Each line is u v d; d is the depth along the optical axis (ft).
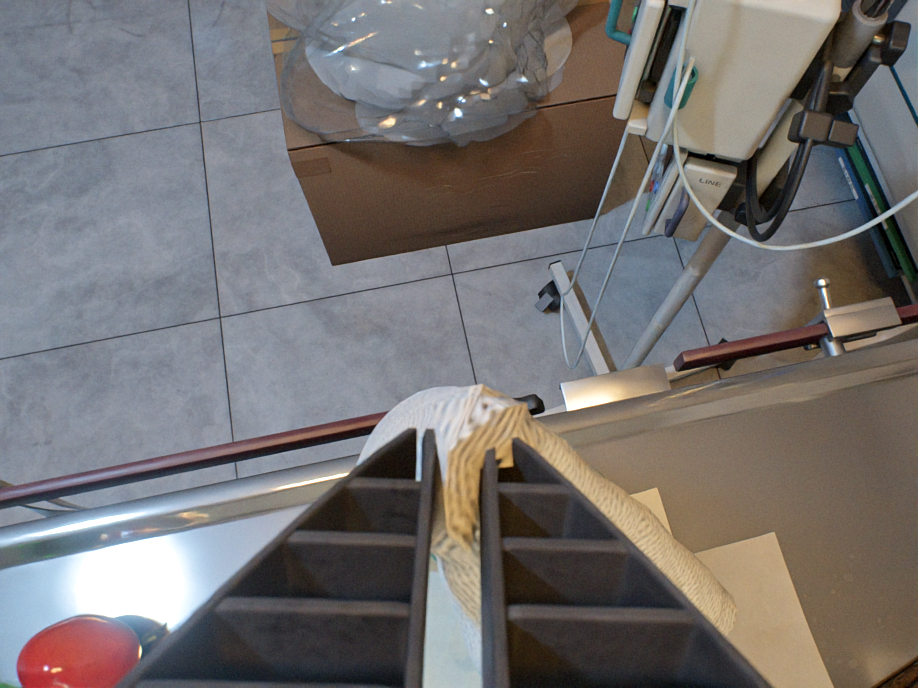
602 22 4.319
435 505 0.430
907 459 1.746
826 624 1.620
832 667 1.591
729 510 1.698
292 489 1.665
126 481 1.810
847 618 1.625
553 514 0.390
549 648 0.320
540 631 0.314
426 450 0.406
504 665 0.287
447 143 4.252
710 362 1.940
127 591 1.613
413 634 0.297
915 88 3.990
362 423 1.815
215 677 0.319
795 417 1.774
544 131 4.345
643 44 1.731
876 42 1.771
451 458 0.390
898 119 4.162
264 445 1.794
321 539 0.342
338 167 4.244
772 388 1.765
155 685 0.271
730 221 2.579
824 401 1.789
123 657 1.450
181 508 1.643
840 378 1.785
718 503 1.703
